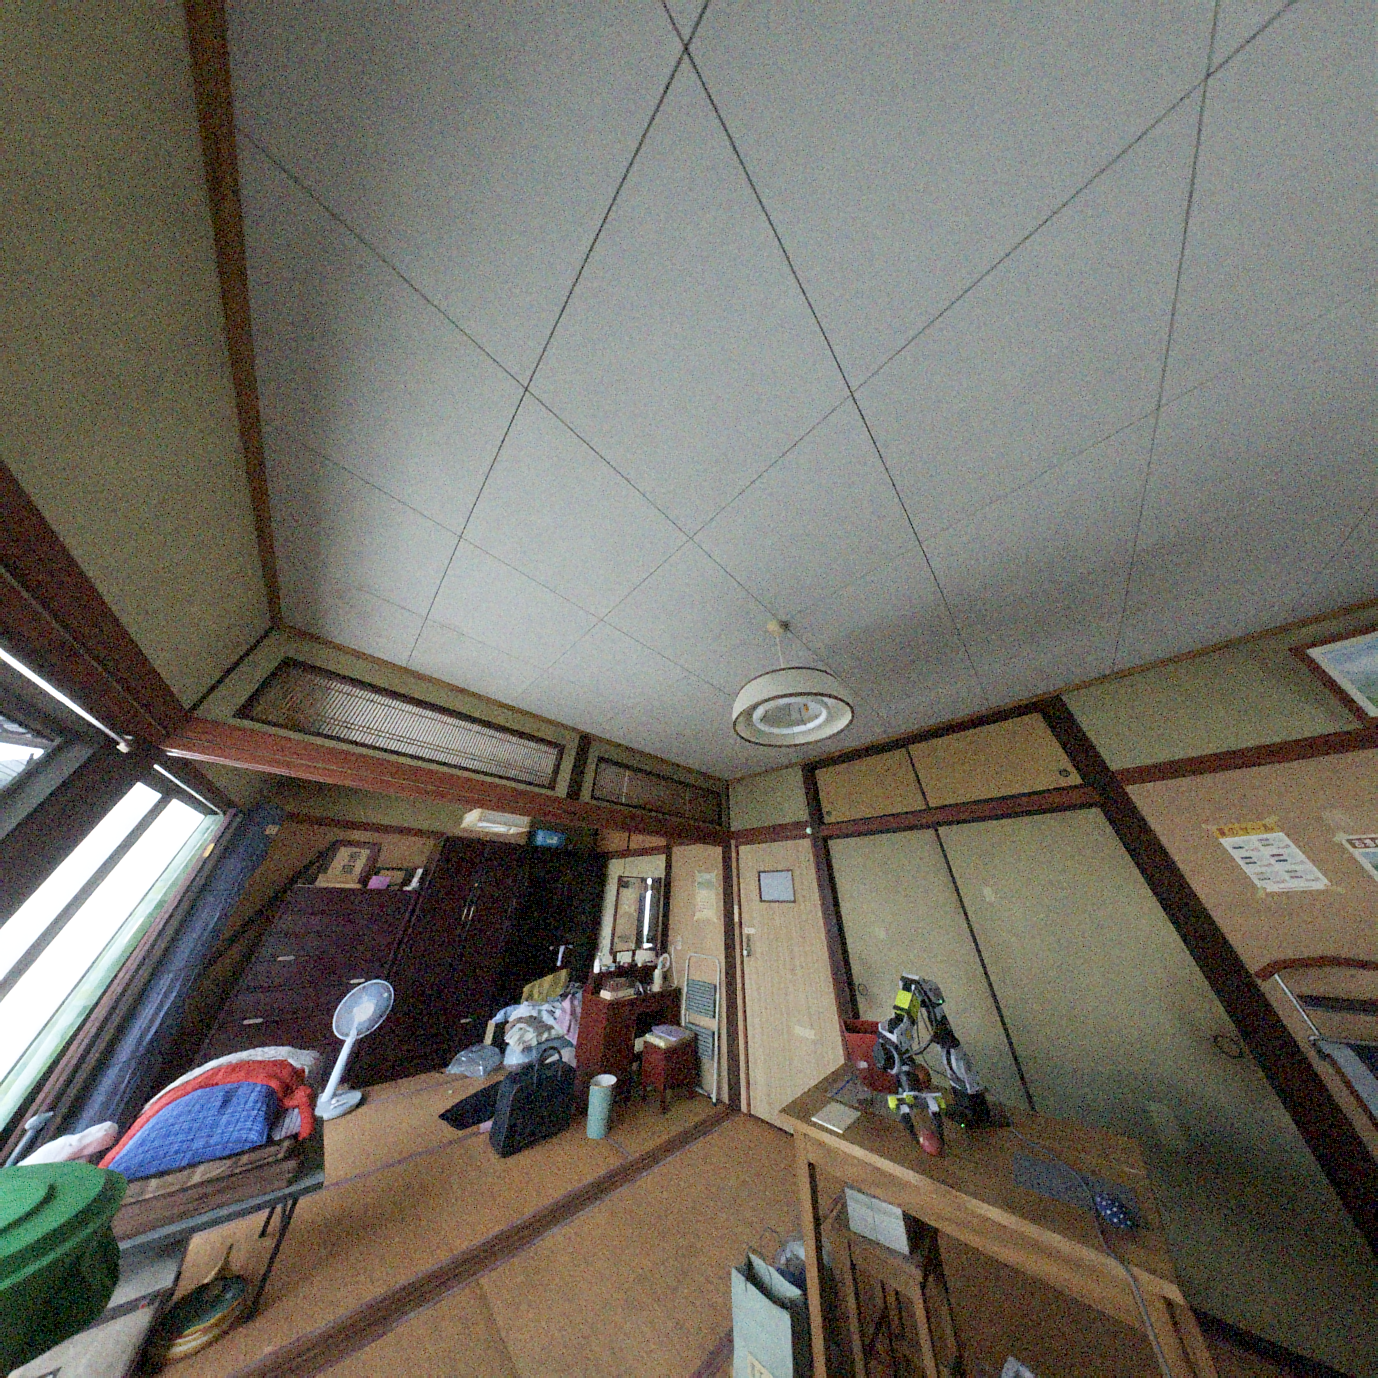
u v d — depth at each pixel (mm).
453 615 1517
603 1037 2379
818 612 1477
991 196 574
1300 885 1226
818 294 684
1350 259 608
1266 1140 1084
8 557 547
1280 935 1215
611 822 2429
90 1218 613
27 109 367
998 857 1895
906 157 545
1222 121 500
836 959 2231
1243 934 1270
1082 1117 1358
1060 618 1481
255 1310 1044
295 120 516
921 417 863
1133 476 967
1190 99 488
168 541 839
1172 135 514
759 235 620
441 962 2932
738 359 775
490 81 493
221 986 2400
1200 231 593
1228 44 450
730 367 787
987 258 635
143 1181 1005
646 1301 1142
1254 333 702
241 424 853
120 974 1731
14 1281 506
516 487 1032
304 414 864
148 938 1832
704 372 796
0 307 425
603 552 1231
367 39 463
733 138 534
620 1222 1438
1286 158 524
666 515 1109
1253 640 1534
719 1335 1048
